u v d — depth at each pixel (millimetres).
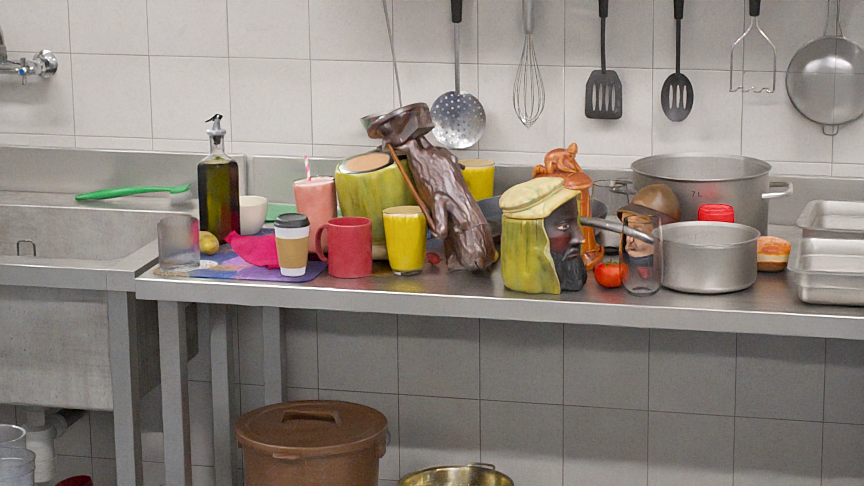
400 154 3809
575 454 4406
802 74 4028
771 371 4259
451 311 3660
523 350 4381
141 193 4426
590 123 4233
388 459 4515
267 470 3961
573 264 3654
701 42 4140
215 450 4519
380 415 4090
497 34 4239
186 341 4294
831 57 4006
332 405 4163
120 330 3917
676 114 4154
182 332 3852
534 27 4169
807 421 4265
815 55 4022
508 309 3633
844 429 4249
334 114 4365
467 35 4255
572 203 3634
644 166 4072
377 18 4294
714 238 3779
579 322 3606
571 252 3643
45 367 4018
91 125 4507
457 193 3778
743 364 4270
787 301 3586
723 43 4130
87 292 3958
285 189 4404
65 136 4528
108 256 4398
